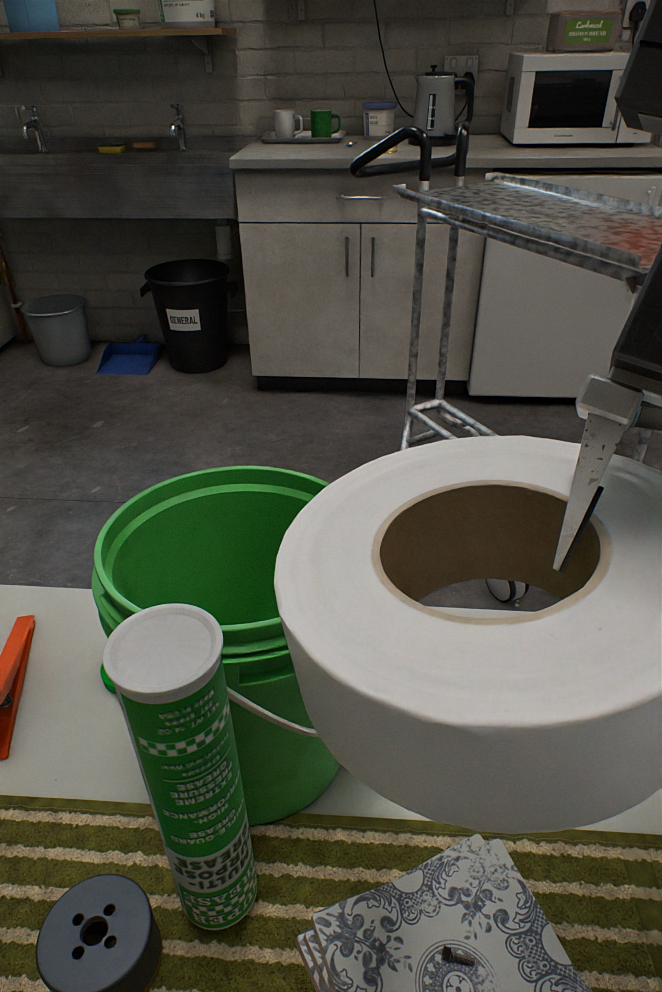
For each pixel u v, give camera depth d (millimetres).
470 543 288
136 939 371
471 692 185
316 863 445
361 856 448
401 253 2396
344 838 459
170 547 486
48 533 2040
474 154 2217
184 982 391
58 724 544
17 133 2800
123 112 2718
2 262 3078
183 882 370
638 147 2280
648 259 1167
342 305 2526
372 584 230
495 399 2722
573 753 181
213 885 368
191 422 2606
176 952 403
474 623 207
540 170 2234
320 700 219
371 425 2561
